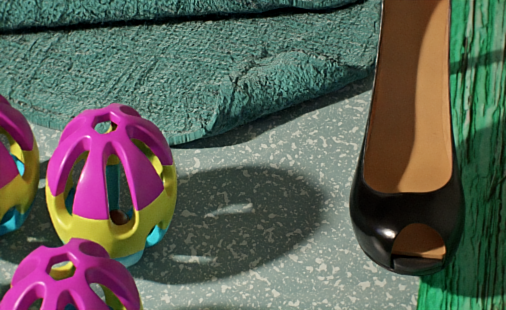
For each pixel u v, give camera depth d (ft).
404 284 2.139
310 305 2.107
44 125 2.487
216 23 2.740
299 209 2.291
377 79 2.282
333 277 2.156
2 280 2.168
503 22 2.735
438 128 2.269
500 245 2.202
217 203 2.308
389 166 2.251
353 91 2.561
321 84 2.495
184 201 2.314
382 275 2.157
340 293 2.126
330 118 2.495
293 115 2.505
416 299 2.112
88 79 2.592
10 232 2.261
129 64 2.629
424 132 2.273
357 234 2.124
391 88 2.289
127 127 2.059
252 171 2.376
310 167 2.381
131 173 2.021
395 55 2.290
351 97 2.546
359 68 2.585
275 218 2.274
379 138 2.284
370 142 2.283
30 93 2.553
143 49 2.670
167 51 2.663
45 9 2.678
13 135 2.139
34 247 2.229
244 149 2.426
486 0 2.803
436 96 2.273
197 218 2.278
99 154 2.018
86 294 1.779
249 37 2.692
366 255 2.126
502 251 2.191
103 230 2.025
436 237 2.087
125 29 2.730
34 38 2.712
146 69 2.614
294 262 2.186
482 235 2.223
